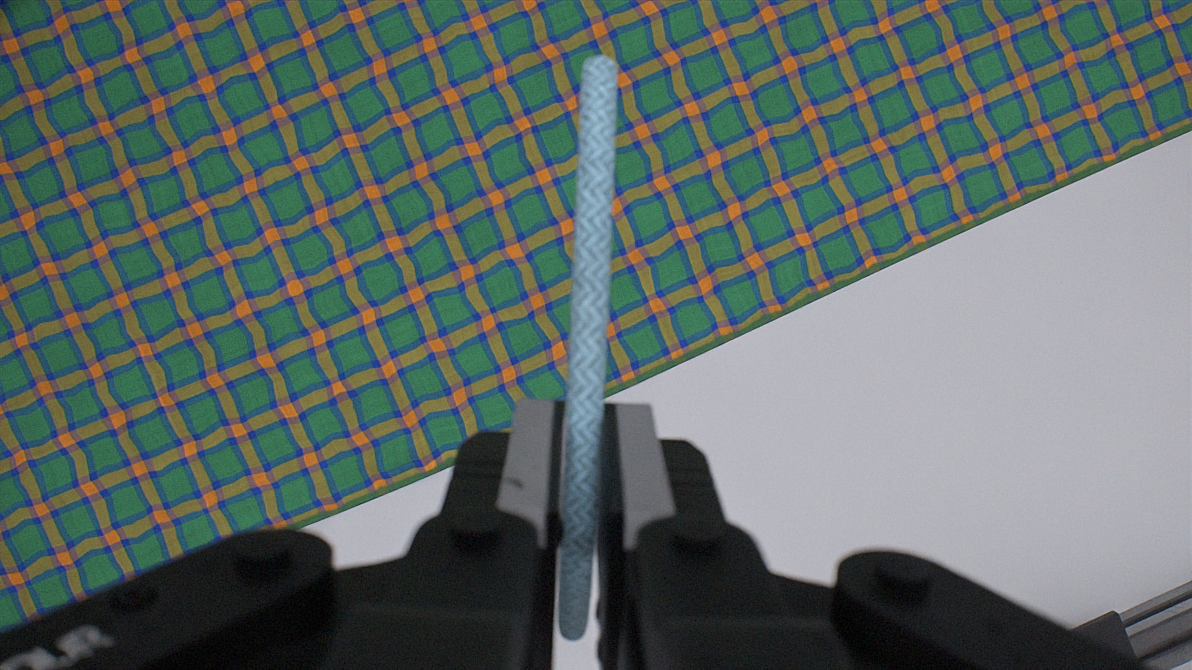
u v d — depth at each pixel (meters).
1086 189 0.575
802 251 0.569
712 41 0.564
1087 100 0.572
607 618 0.101
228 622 0.073
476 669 0.062
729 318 0.569
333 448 0.564
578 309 0.122
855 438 0.575
